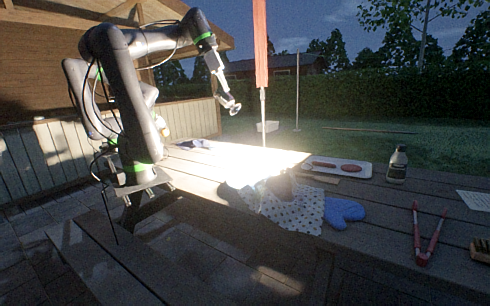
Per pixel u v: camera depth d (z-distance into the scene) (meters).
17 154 2.167
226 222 1.929
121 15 3.525
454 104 5.425
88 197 2.556
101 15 3.575
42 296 1.294
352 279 1.285
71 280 1.405
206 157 1.394
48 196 2.641
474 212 0.668
